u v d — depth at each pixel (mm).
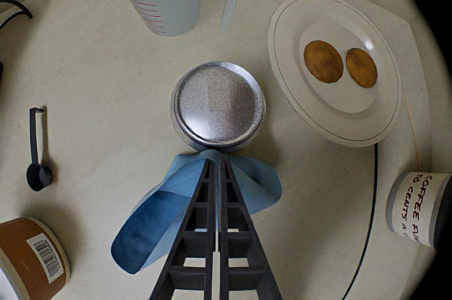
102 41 271
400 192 235
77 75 270
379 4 268
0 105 269
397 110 248
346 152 266
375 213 262
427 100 269
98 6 274
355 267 259
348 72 265
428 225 159
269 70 269
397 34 274
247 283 77
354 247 260
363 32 258
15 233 192
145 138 266
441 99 228
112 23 272
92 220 263
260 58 270
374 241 260
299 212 263
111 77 269
